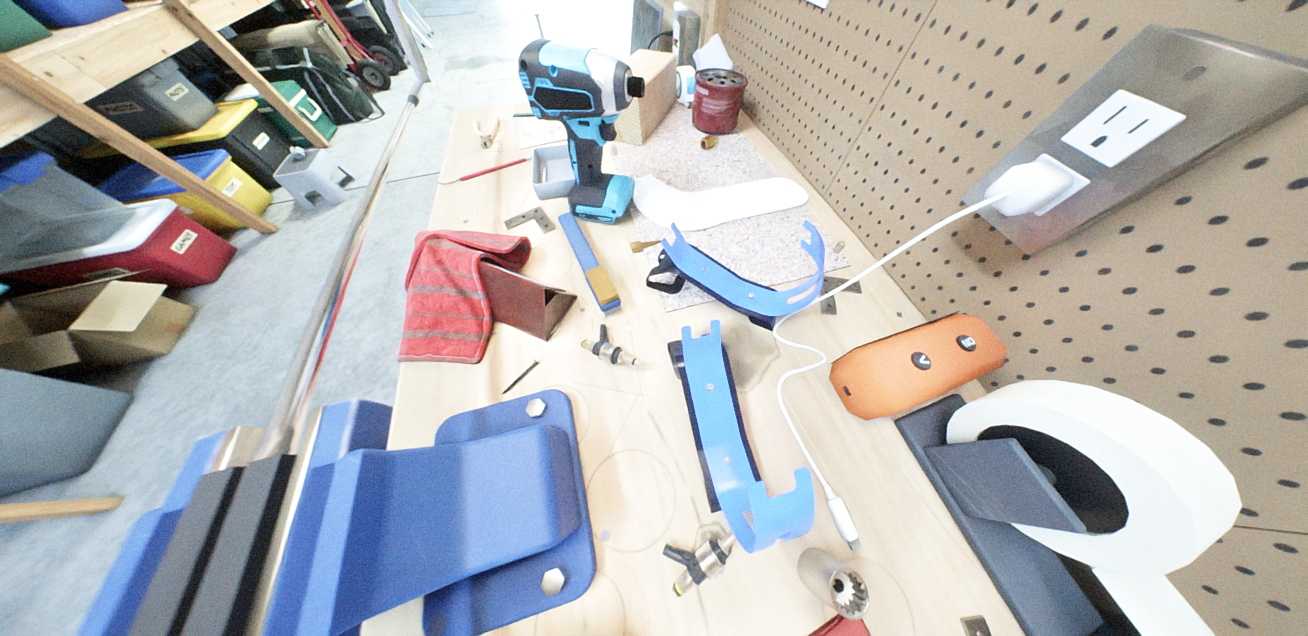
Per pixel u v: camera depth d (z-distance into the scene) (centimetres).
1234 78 11.4
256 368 115.5
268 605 10.4
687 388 24.5
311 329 16.8
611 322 31.8
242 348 120.0
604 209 37.0
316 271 144.1
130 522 85.9
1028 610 18.6
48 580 77.3
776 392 28.2
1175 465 13.0
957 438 22.5
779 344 31.0
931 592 20.2
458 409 26.4
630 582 20.3
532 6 433.8
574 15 406.9
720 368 25.0
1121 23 15.7
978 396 28.4
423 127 223.9
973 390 28.7
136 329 109.8
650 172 45.7
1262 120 11.7
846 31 32.6
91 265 112.2
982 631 18.7
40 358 92.5
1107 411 15.3
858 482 24.1
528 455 18.4
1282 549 14.5
